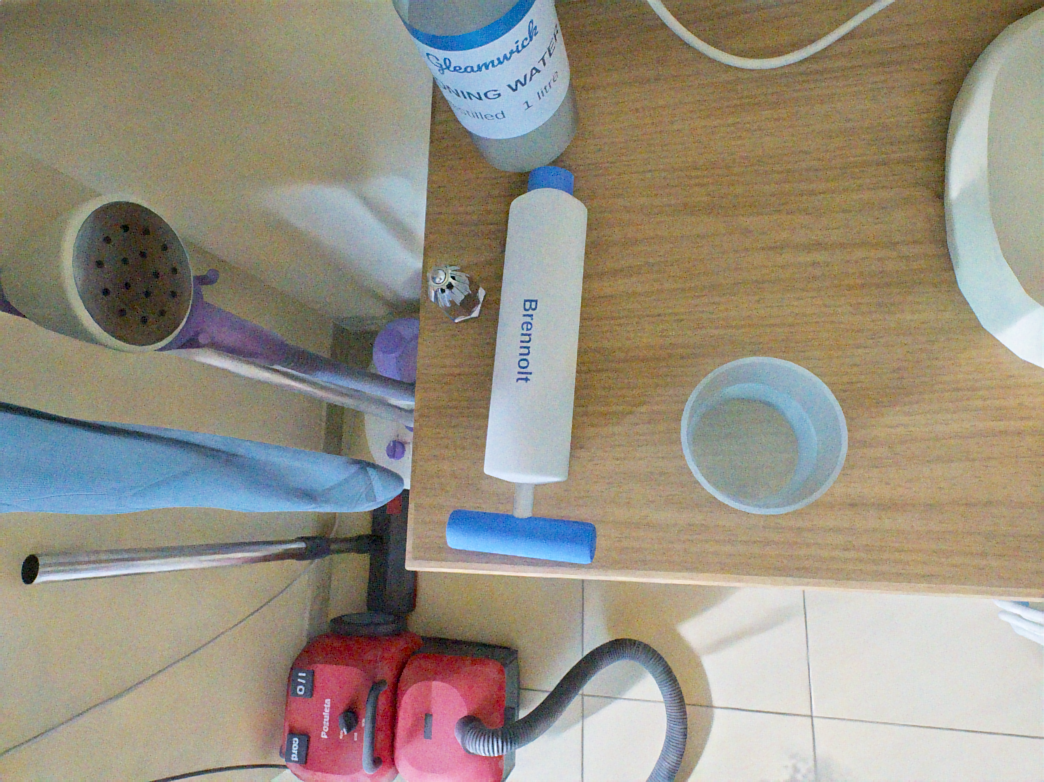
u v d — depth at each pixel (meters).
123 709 0.877
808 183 0.418
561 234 0.402
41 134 0.727
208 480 0.314
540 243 0.399
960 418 0.369
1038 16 0.372
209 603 1.042
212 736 1.040
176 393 0.986
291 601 1.261
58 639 0.788
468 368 0.448
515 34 0.340
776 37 0.444
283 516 1.244
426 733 1.081
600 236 0.445
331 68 0.604
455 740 1.068
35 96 0.657
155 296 0.442
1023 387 0.365
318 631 1.334
